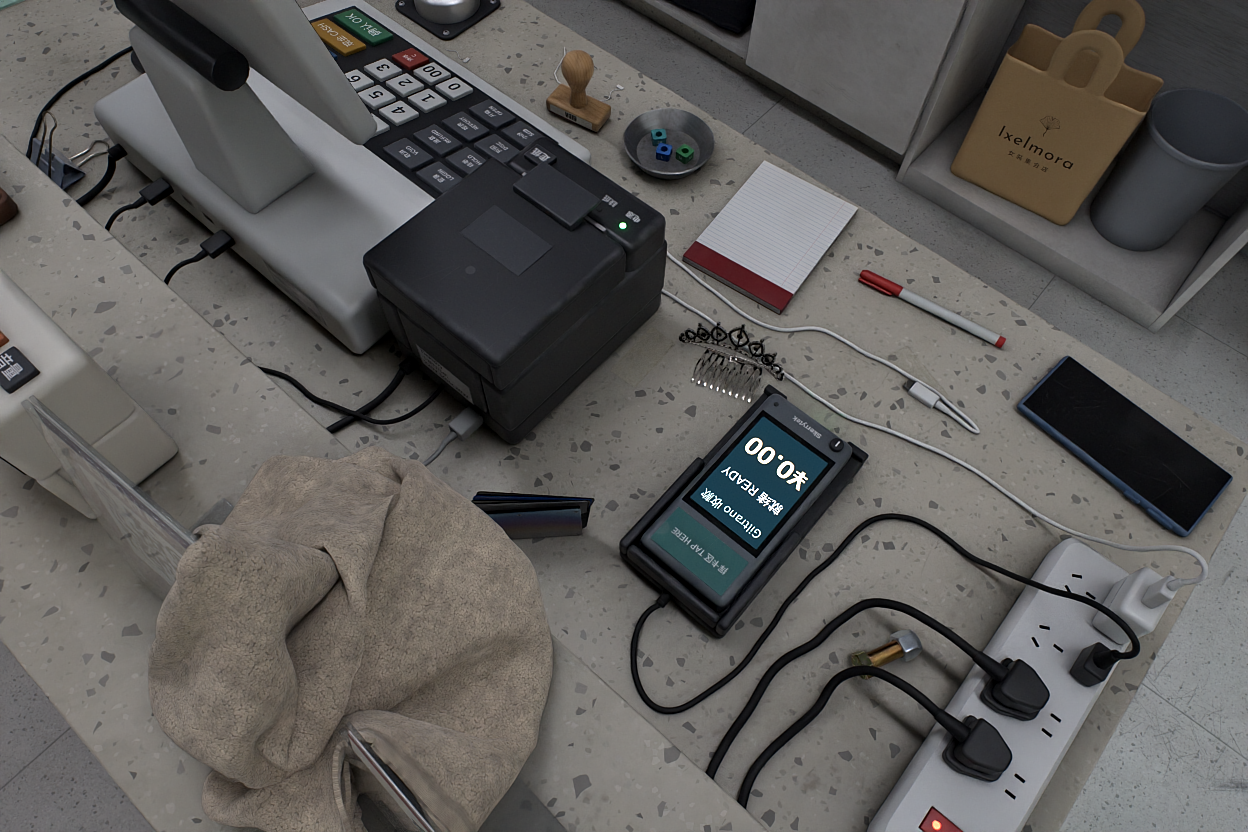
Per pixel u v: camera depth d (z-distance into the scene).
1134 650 0.535
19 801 1.376
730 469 0.647
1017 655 0.593
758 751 0.591
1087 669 0.568
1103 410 0.713
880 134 1.971
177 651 0.341
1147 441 0.700
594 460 0.694
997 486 0.687
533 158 0.672
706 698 0.607
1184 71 1.803
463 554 0.438
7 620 0.454
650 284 0.700
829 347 0.751
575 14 2.323
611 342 0.710
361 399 0.716
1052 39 1.744
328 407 0.712
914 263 0.797
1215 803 1.413
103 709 0.434
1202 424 0.722
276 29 0.513
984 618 0.639
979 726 0.545
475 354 0.585
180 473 0.497
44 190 0.596
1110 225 1.874
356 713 0.384
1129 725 1.469
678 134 0.863
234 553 0.326
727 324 0.760
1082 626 0.604
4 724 1.431
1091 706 0.581
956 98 1.964
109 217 0.803
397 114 0.798
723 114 2.153
